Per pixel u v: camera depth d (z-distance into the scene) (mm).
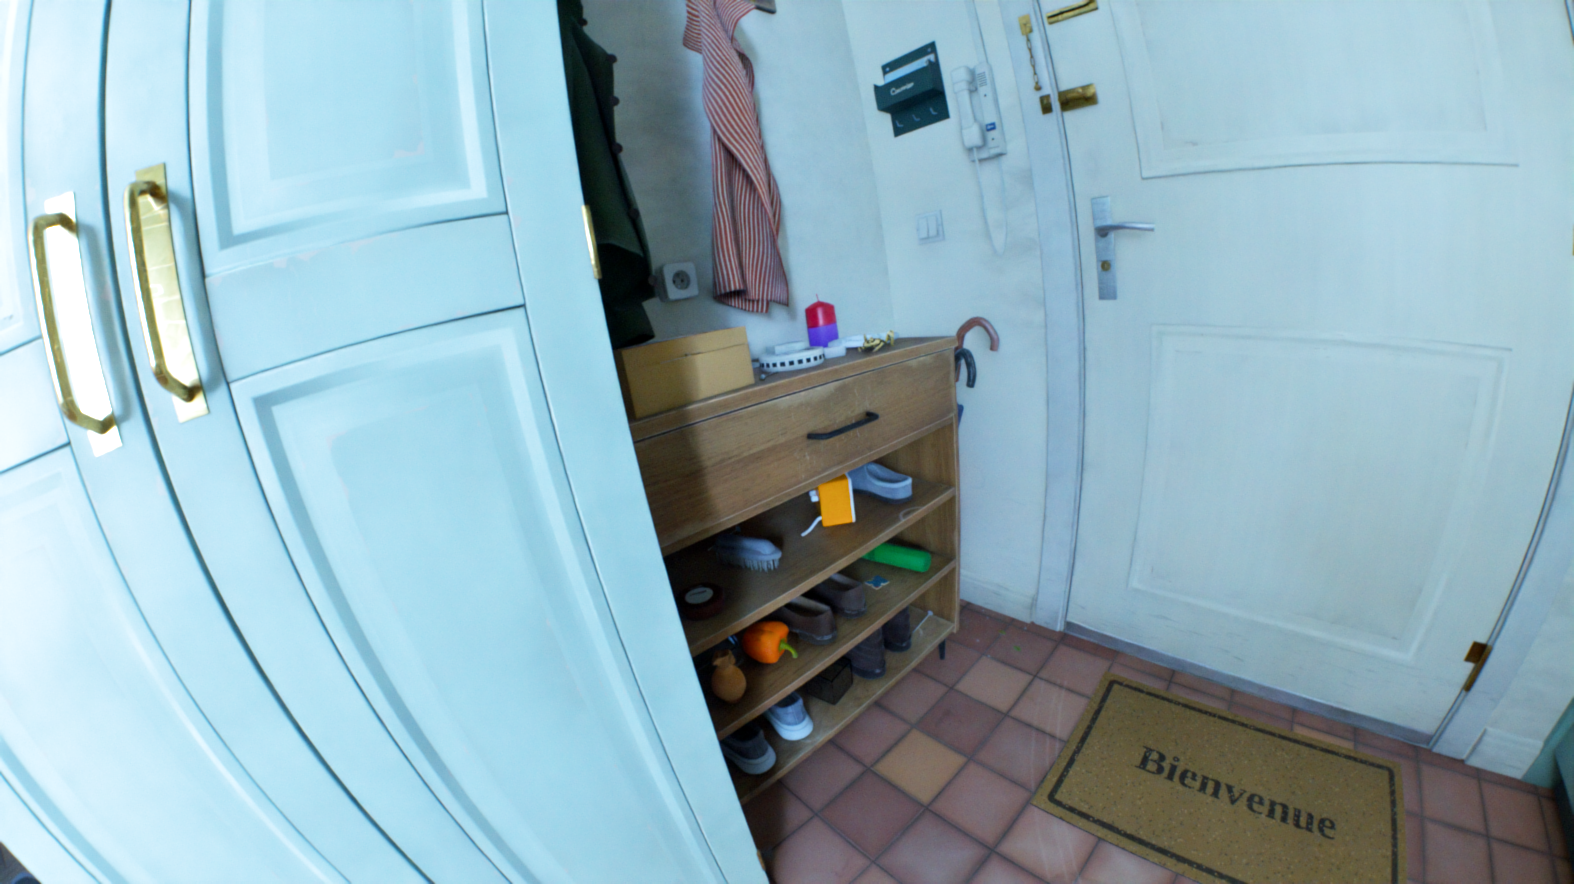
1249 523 755
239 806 211
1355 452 554
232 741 210
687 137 890
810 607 973
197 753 194
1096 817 683
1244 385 708
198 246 177
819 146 1105
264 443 224
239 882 199
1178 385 818
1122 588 1039
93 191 119
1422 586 463
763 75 969
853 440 801
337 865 255
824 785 920
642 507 408
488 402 321
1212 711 794
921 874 685
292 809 236
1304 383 610
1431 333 397
